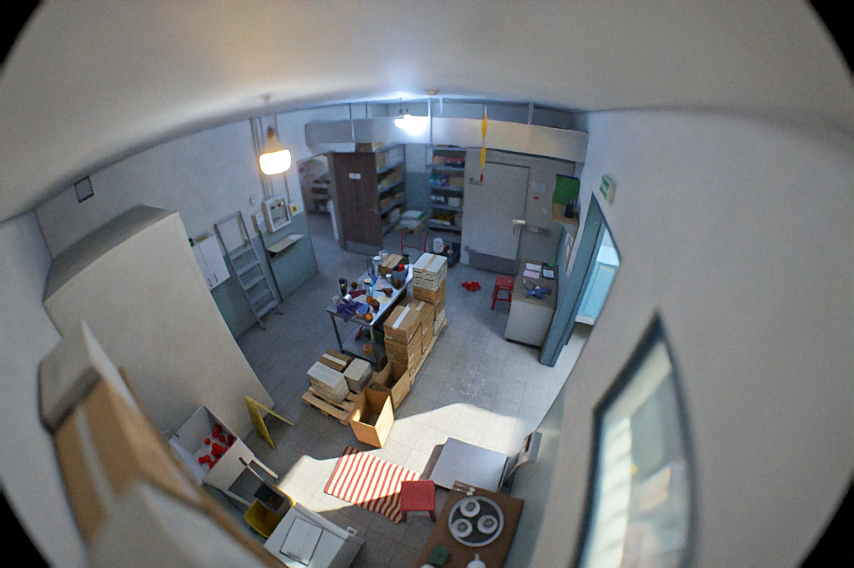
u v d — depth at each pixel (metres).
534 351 3.486
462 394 2.998
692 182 0.535
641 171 0.964
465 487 1.564
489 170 4.146
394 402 2.751
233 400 2.211
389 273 3.365
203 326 1.854
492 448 2.436
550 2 0.187
